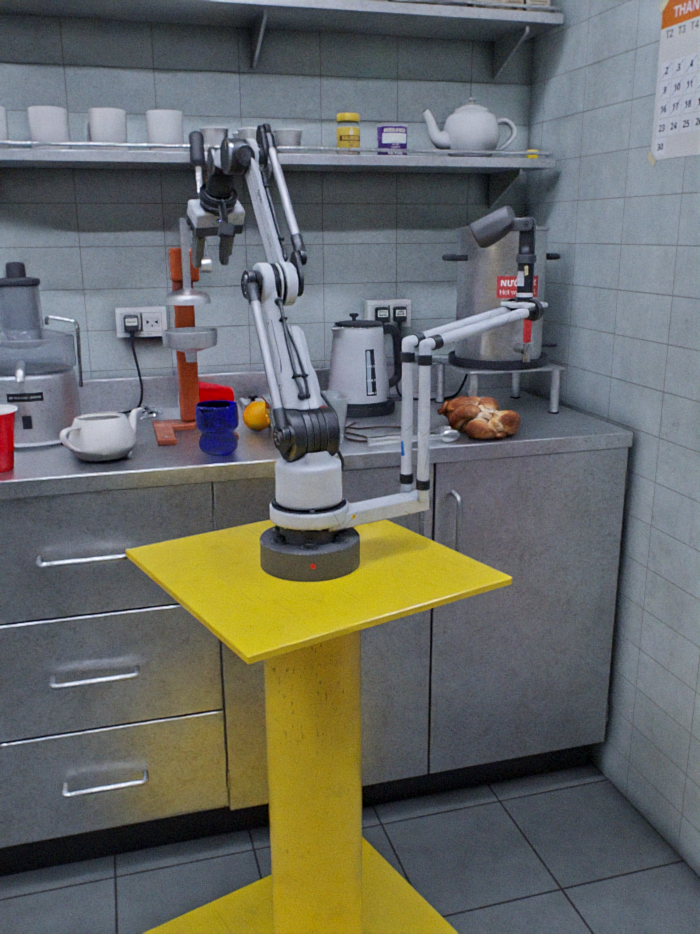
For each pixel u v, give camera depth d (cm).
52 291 205.8
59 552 162.2
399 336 214.7
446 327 139.4
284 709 134.8
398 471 177.3
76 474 158.9
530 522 189.3
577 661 202.8
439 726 196.7
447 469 180.3
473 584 126.7
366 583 127.3
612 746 212.2
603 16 191.2
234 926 168.6
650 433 186.8
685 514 177.4
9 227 199.6
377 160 197.2
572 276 212.6
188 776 182.1
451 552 139.3
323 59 209.1
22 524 159.0
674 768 188.2
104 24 194.3
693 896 177.2
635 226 186.0
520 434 187.8
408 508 137.6
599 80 194.7
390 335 232.0
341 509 129.6
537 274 199.9
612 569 198.7
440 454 177.8
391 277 227.9
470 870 184.8
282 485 128.5
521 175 230.5
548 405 218.6
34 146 185.6
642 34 178.4
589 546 195.3
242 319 219.9
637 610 197.0
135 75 198.7
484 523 186.1
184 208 209.1
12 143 176.3
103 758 175.7
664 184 175.4
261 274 131.7
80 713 171.7
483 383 241.1
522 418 203.7
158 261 210.7
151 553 139.8
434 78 217.6
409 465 140.0
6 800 172.2
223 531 149.8
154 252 209.9
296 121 211.1
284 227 216.9
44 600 163.8
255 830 197.6
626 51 184.1
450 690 195.0
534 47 221.6
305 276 221.6
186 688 176.7
